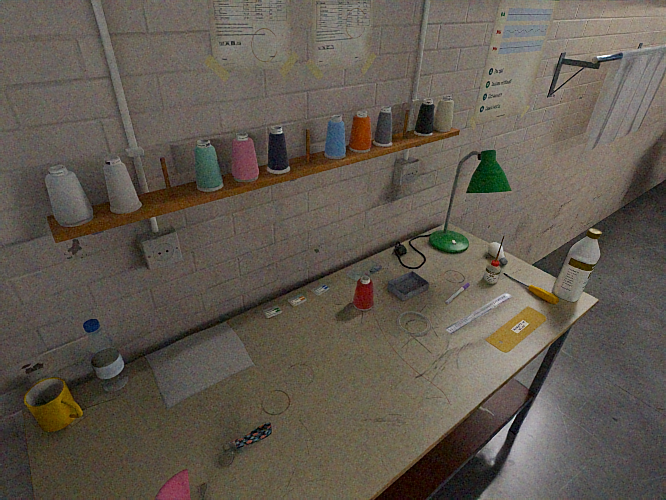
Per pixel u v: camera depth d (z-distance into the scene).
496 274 1.375
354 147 1.159
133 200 0.828
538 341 1.179
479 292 1.363
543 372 1.553
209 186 0.913
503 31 1.471
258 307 1.269
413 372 1.071
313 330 1.191
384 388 1.025
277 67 0.994
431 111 1.276
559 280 1.332
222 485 0.817
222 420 0.938
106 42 0.745
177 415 0.945
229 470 0.842
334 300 1.307
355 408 0.974
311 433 0.917
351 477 0.837
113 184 0.793
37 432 0.900
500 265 1.501
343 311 1.264
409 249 1.576
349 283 1.384
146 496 0.795
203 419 0.939
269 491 0.809
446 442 1.431
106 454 0.863
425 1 1.173
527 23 1.538
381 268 1.464
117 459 0.855
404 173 1.431
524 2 1.468
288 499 0.798
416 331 1.199
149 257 0.971
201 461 0.856
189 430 0.915
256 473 0.838
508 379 1.066
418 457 0.880
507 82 1.639
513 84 1.673
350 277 1.413
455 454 1.395
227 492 0.806
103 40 0.742
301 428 0.926
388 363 1.094
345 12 1.039
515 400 1.587
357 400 0.993
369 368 1.078
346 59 1.108
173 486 0.811
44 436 0.893
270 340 1.153
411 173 1.456
